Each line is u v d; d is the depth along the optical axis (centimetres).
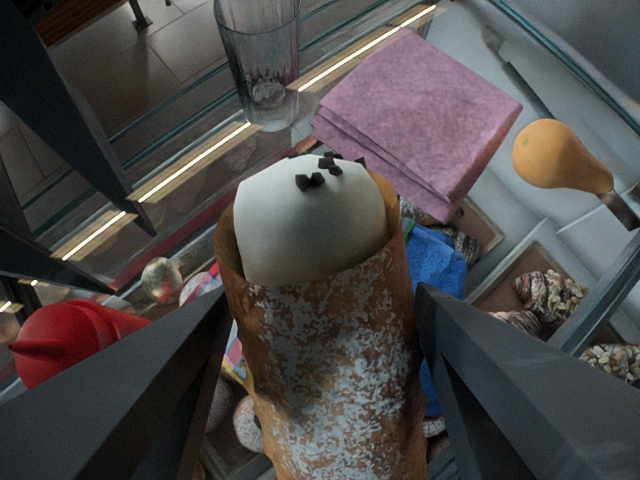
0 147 137.7
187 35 154.0
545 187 36.7
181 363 6.6
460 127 40.7
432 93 41.9
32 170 135.0
